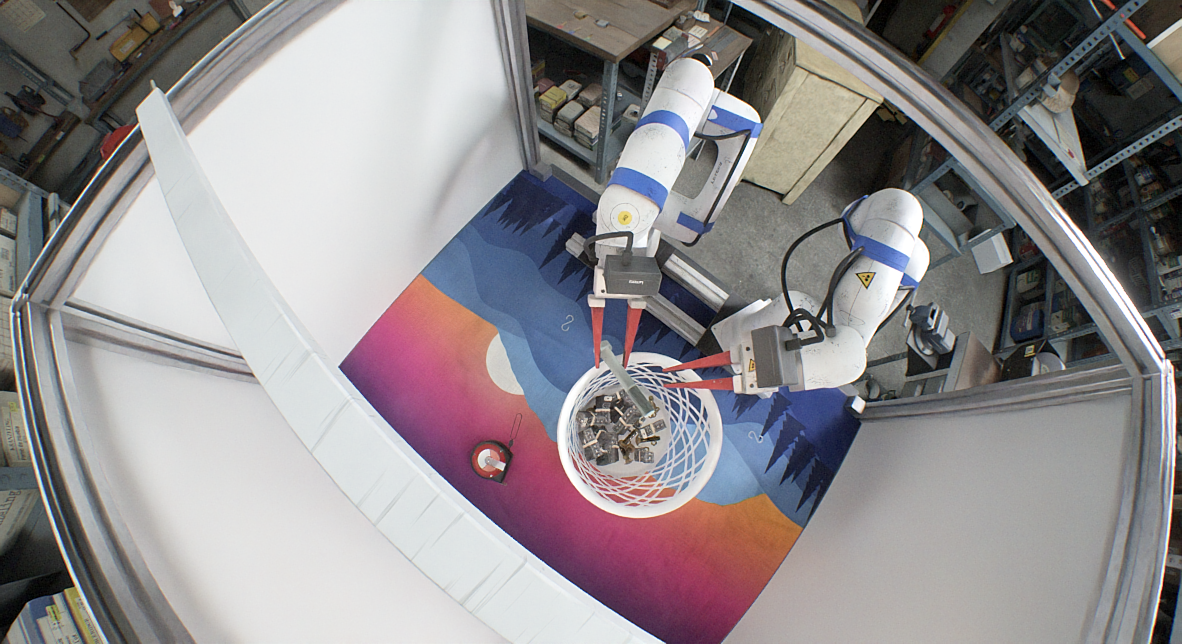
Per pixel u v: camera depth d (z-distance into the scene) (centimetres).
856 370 39.9
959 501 43.1
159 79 194.5
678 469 82.9
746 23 268.1
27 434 13.4
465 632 44.6
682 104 48.1
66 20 103.8
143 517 19.9
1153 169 91.3
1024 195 24.7
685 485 81.7
